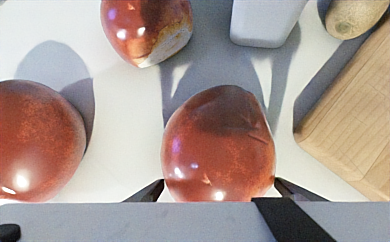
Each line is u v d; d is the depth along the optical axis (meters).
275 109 0.184
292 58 0.196
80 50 0.216
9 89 0.153
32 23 0.230
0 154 0.139
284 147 0.175
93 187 0.179
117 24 0.165
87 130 0.193
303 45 0.198
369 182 0.145
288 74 0.192
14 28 0.230
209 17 0.215
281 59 0.196
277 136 0.178
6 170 0.141
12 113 0.145
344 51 0.194
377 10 0.158
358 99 0.161
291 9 0.153
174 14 0.166
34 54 0.219
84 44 0.218
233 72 0.197
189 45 0.208
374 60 0.168
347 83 0.165
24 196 0.148
